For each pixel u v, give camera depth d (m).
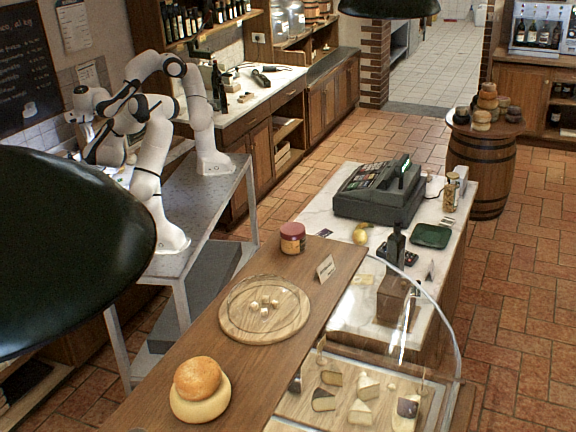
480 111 4.008
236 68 4.653
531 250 4.030
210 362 1.242
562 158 5.364
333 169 5.171
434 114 6.385
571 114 5.740
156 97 2.327
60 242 0.538
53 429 2.720
